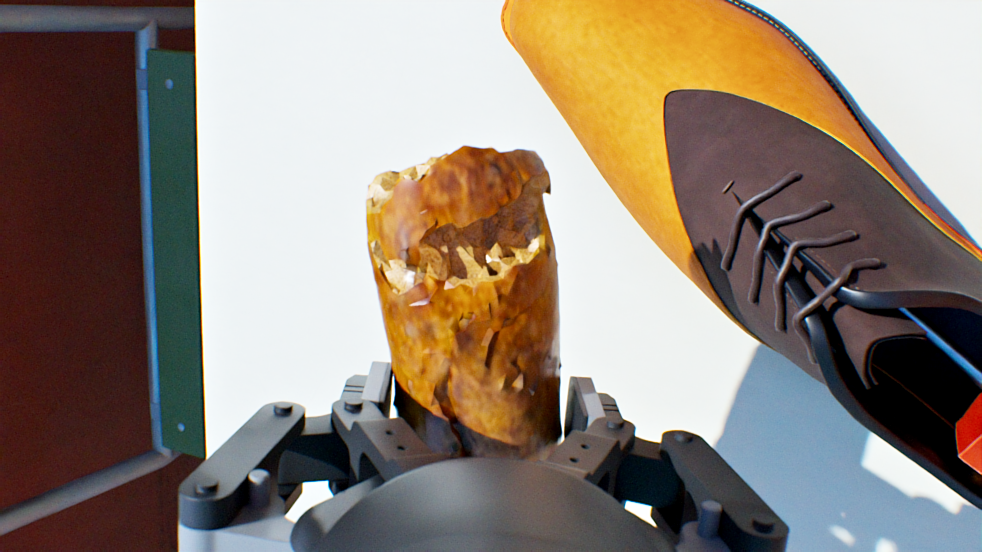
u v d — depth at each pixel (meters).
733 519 0.213
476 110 0.421
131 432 1.250
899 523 0.392
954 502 0.381
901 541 0.393
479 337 0.261
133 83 1.128
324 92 0.449
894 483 0.389
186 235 0.884
